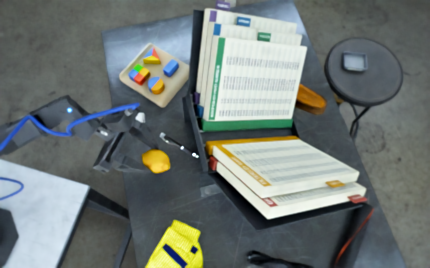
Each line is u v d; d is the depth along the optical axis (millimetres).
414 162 2007
